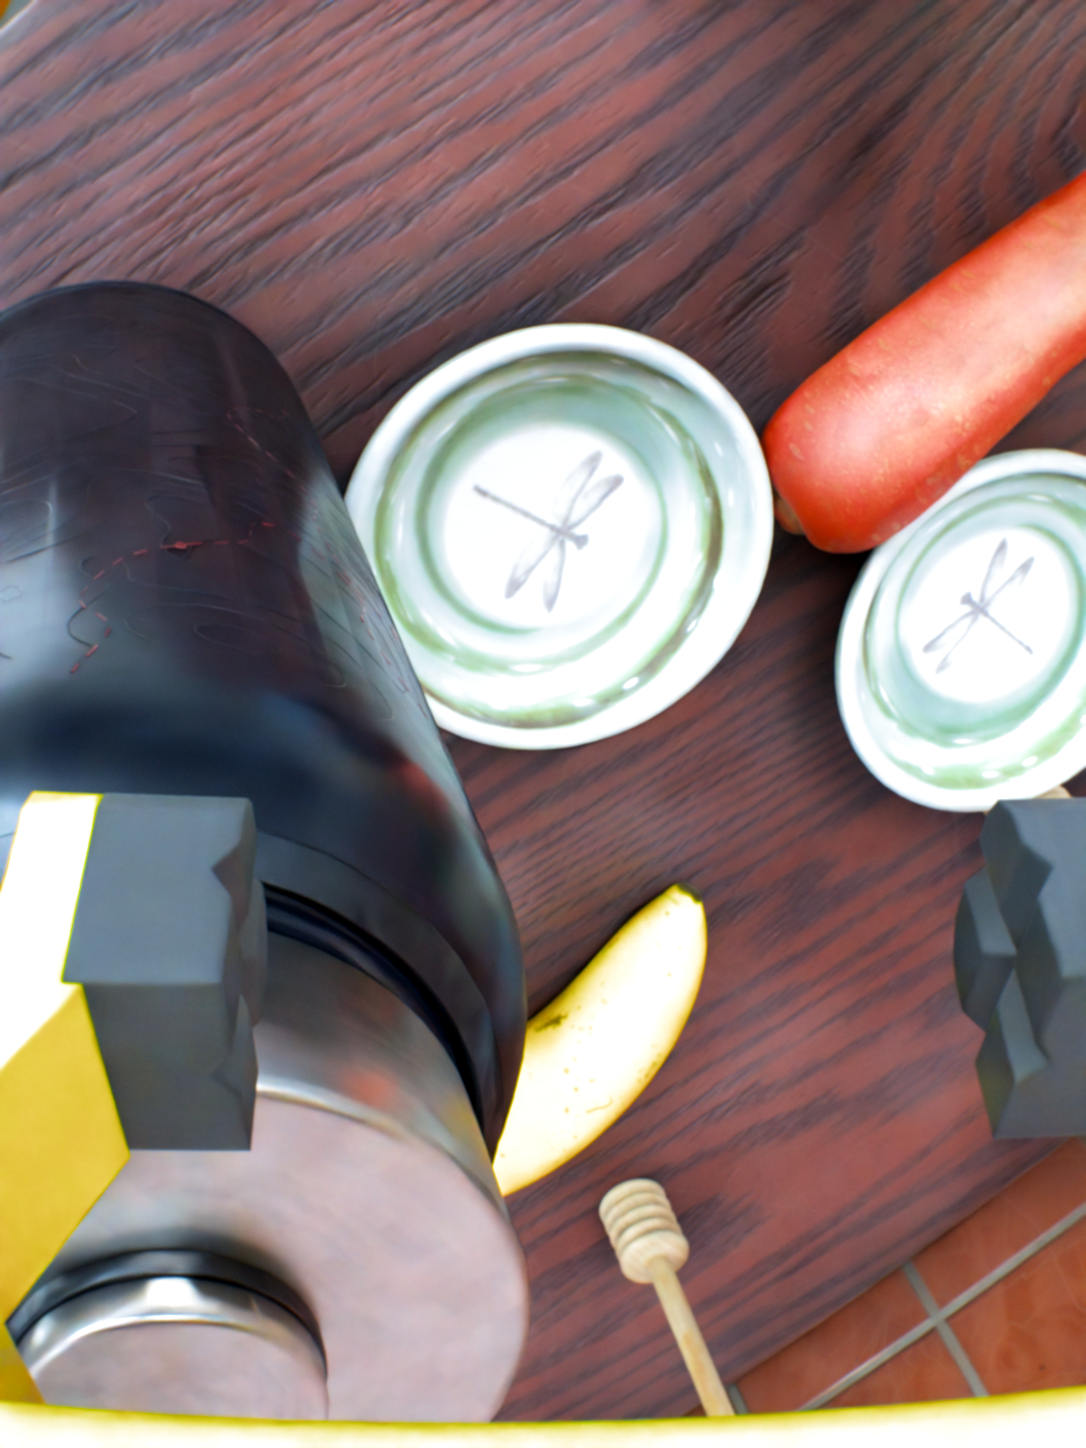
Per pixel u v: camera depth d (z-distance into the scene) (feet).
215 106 1.012
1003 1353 1.580
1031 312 1.099
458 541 1.171
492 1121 0.554
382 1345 0.464
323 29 1.006
